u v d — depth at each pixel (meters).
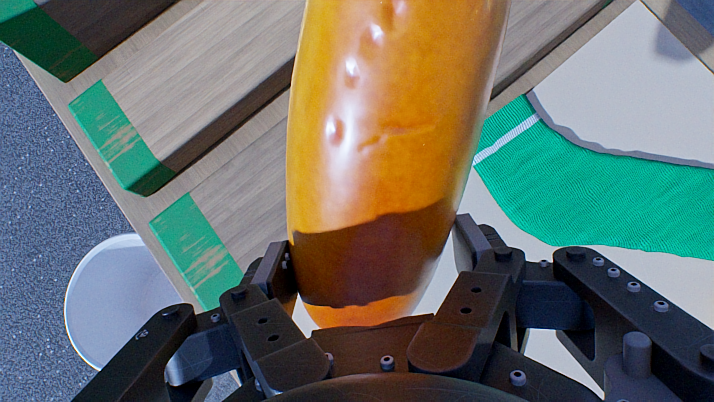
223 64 0.397
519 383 0.089
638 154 0.407
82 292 1.039
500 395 0.055
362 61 0.128
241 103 0.400
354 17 0.126
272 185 0.377
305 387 0.056
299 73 0.146
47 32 0.387
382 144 0.134
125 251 1.091
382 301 0.164
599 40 0.426
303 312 0.394
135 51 0.444
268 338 0.106
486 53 0.135
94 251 1.021
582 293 0.118
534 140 0.404
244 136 0.425
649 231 0.387
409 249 0.152
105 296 1.116
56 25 0.387
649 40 0.425
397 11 0.124
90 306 1.065
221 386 1.217
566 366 0.379
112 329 1.114
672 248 0.385
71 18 0.391
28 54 0.391
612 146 0.409
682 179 0.394
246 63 0.396
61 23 0.389
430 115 0.132
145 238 0.412
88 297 1.059
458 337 0.091
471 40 0.129
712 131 0.408
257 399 0.097
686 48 0.422
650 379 0.094
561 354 0.381
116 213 1.307
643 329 0.097
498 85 0.391
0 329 1.263
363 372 0.099
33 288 1.279
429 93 0.129
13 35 0.371
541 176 0.398
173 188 0.419
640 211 0.390
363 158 0.136
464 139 0.142
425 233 0.151
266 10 0.404
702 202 0.390
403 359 0.101
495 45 0.137
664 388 0.091
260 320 0.115
